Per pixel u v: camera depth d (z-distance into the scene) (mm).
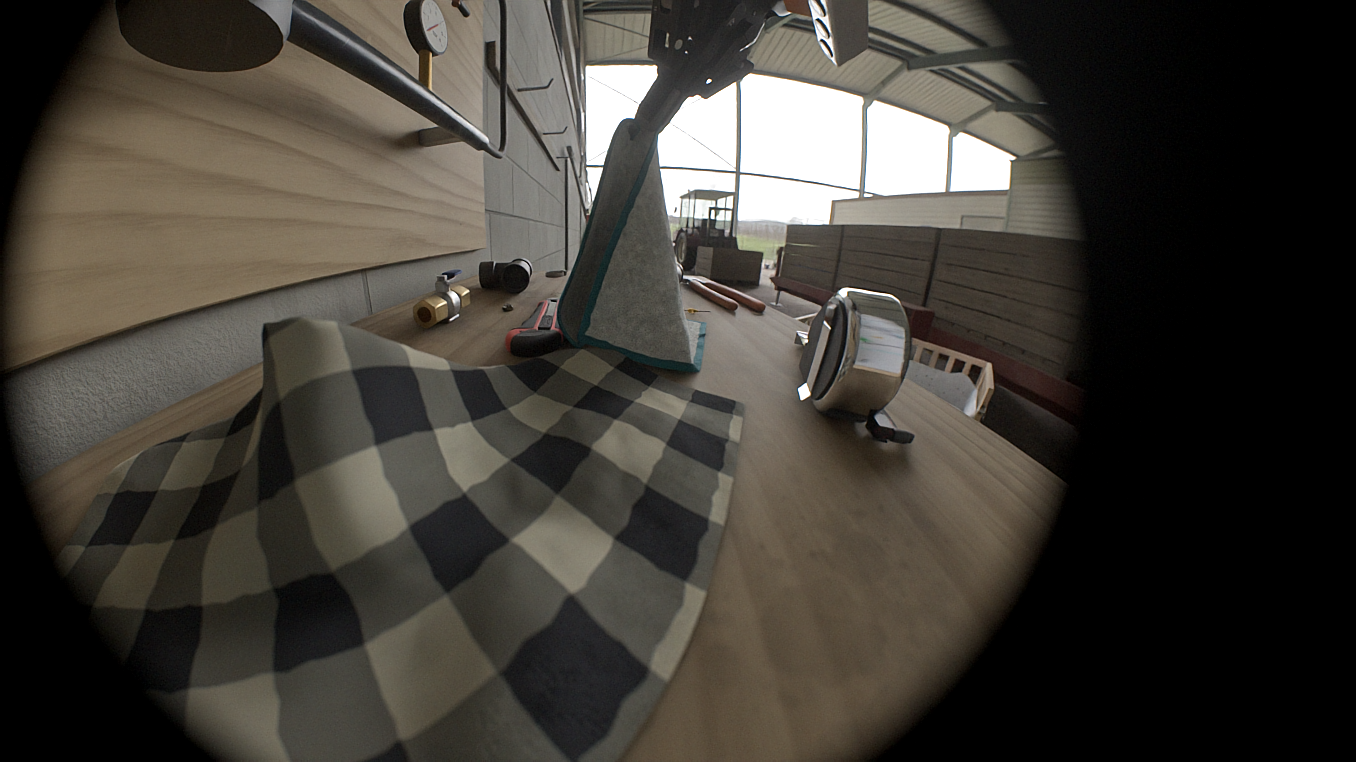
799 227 2858
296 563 55
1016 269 679
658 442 117
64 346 65
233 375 178
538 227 1482
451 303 308
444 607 57
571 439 120
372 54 182
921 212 4031
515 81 839
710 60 158
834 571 57
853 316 107
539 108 1344
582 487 97
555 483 99
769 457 109
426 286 506
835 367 113
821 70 7230
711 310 358
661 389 168
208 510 65
